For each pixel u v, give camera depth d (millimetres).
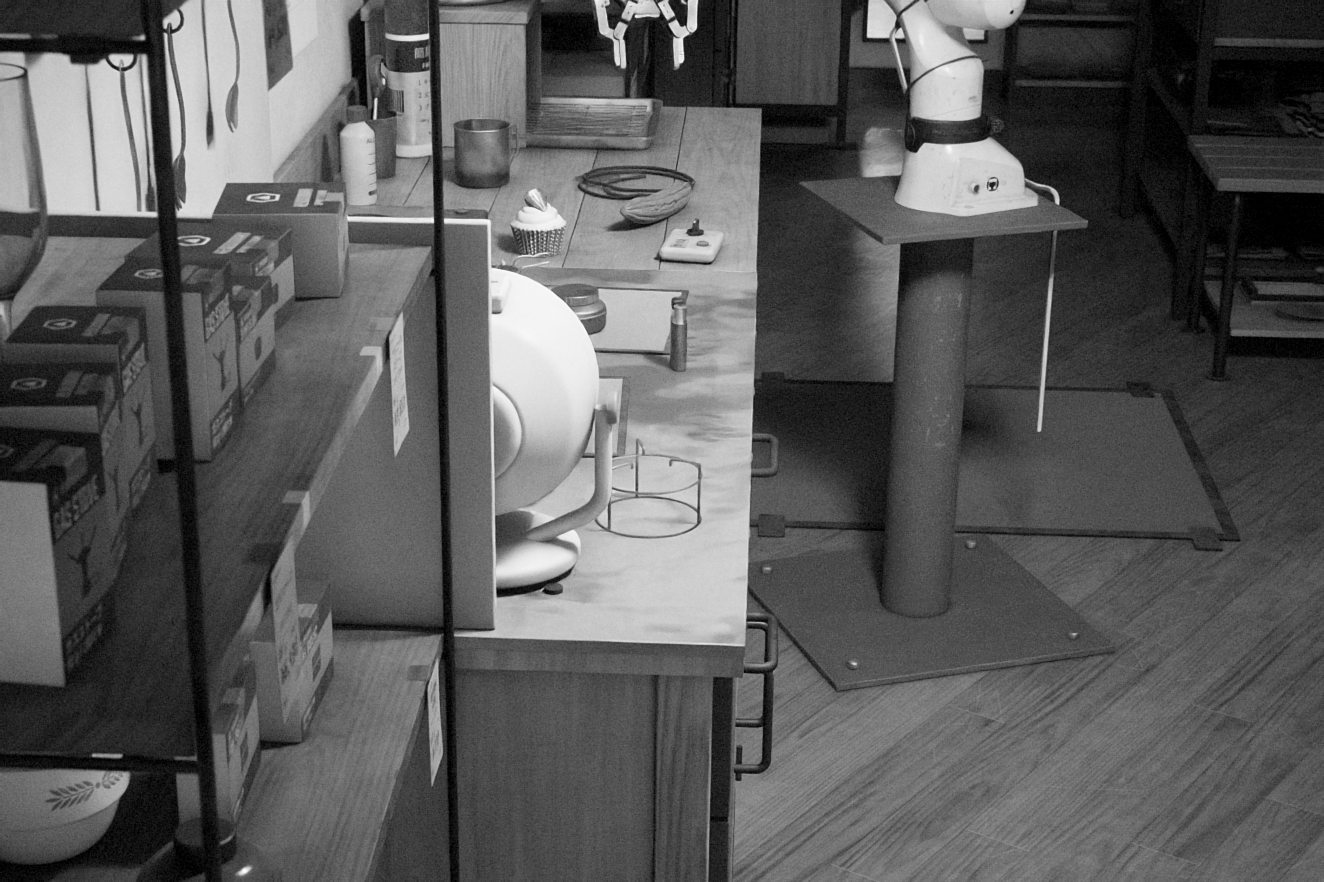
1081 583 3999
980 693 3611
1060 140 7019
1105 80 7411
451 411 1791
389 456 1809
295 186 1634
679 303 2437
